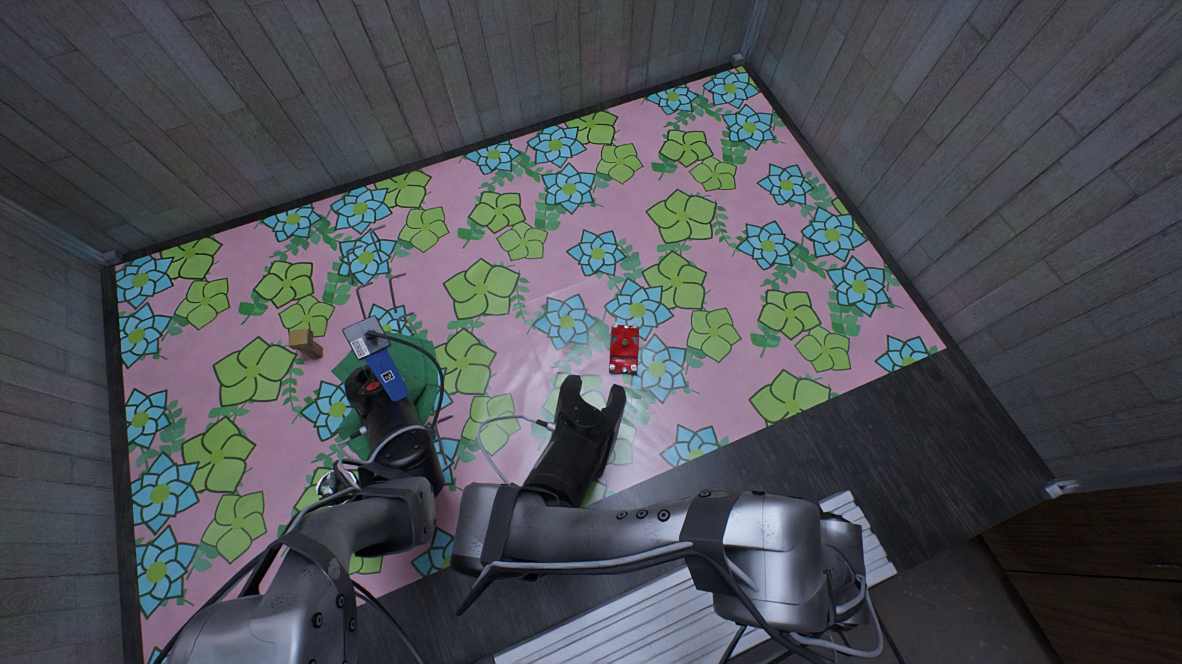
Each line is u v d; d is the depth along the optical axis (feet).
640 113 3.495
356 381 2.323
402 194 3.242
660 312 2.929
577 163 3.334
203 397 2.742
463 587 2.397
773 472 2.594
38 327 2.501
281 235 3.128
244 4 2.225
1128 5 1.690
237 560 2.439
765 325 2.898
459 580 2.408
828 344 2.854
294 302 2.956
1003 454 2.627
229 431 2.673
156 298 2.966
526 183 3.274
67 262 2.825
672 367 2.804
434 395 2.737
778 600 0.950
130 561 2.441
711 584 0.999
